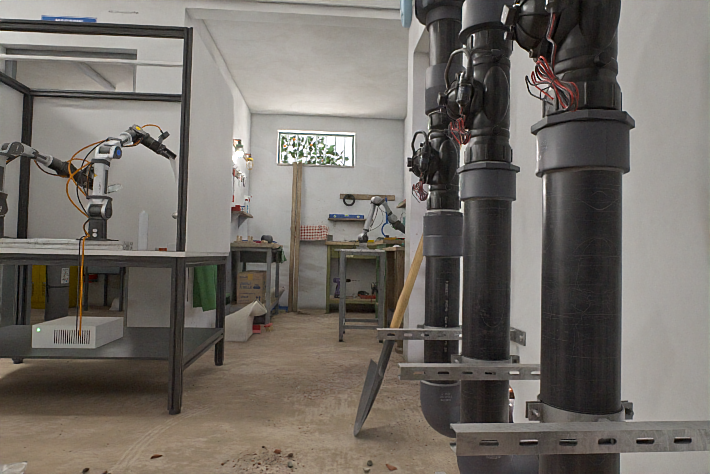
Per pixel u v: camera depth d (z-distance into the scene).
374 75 4.736
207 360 3.100
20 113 2.918
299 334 4.174
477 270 1.073
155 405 2.174
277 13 3.242
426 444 1.796
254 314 3.889
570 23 0.677
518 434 0.573
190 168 2.102
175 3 3.177
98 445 1.712
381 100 5.503
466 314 1.092
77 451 1.656
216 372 2.798
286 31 3.828
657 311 0.824
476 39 1.098
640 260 0.872
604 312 0.653
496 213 1.066
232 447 1.728
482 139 1.085
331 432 1.898
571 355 0.661
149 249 3.011
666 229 0.807
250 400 2.284
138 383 2.525
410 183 3.238
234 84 4.977
